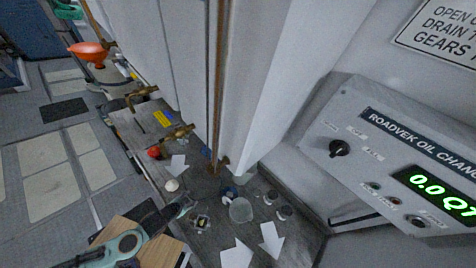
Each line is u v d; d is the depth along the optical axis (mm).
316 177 584
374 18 291
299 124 527
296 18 137
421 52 267
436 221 278
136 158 753
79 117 1840
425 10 245
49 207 1219
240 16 169
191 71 307
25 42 2176
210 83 277
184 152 841
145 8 323
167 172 748
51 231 1130
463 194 234
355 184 360
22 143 1510
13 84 1858
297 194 719
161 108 1026
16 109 1751
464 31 229
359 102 278
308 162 578
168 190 671
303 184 656
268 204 722
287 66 177
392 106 259
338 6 172
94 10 998
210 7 194
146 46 425
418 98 298
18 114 1713
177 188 689
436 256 325
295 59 180
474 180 221
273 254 606
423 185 264
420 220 292
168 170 754
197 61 274
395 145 270
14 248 1039
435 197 260
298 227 693
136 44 481
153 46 389
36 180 1324
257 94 206
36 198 1241
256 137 274
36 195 1255
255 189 775
